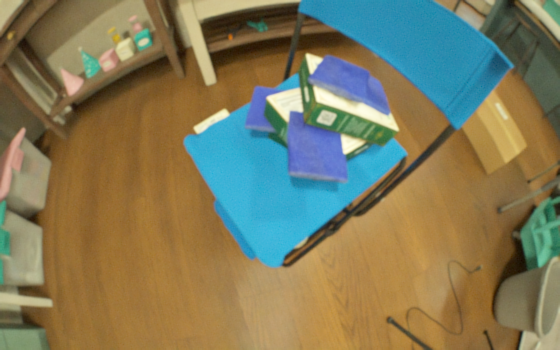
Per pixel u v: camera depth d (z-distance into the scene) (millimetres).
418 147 720
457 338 473
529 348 287
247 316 538
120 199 652
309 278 575
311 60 284
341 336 515
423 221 624
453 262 572
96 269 560
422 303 534
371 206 405
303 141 258
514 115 858
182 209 641
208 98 795
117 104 820
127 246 596
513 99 931
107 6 495
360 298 552
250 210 312
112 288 543
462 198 650
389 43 236
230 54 897
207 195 657
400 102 796
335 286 566
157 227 621
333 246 604
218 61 880
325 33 968
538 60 778
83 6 402
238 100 786
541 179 687
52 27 356
